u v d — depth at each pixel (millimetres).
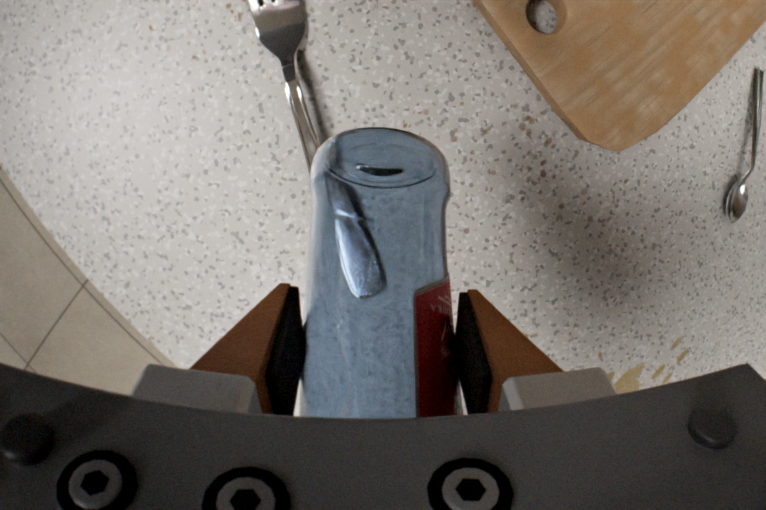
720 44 269
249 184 192
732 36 273
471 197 231
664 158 272
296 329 82
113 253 163
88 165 159
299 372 82
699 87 263
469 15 229
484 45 232
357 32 210
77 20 155
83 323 760
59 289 738
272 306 76
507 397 62
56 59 151
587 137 238
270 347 66
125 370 797
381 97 214
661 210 272
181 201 179
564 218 249
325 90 205
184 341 176
